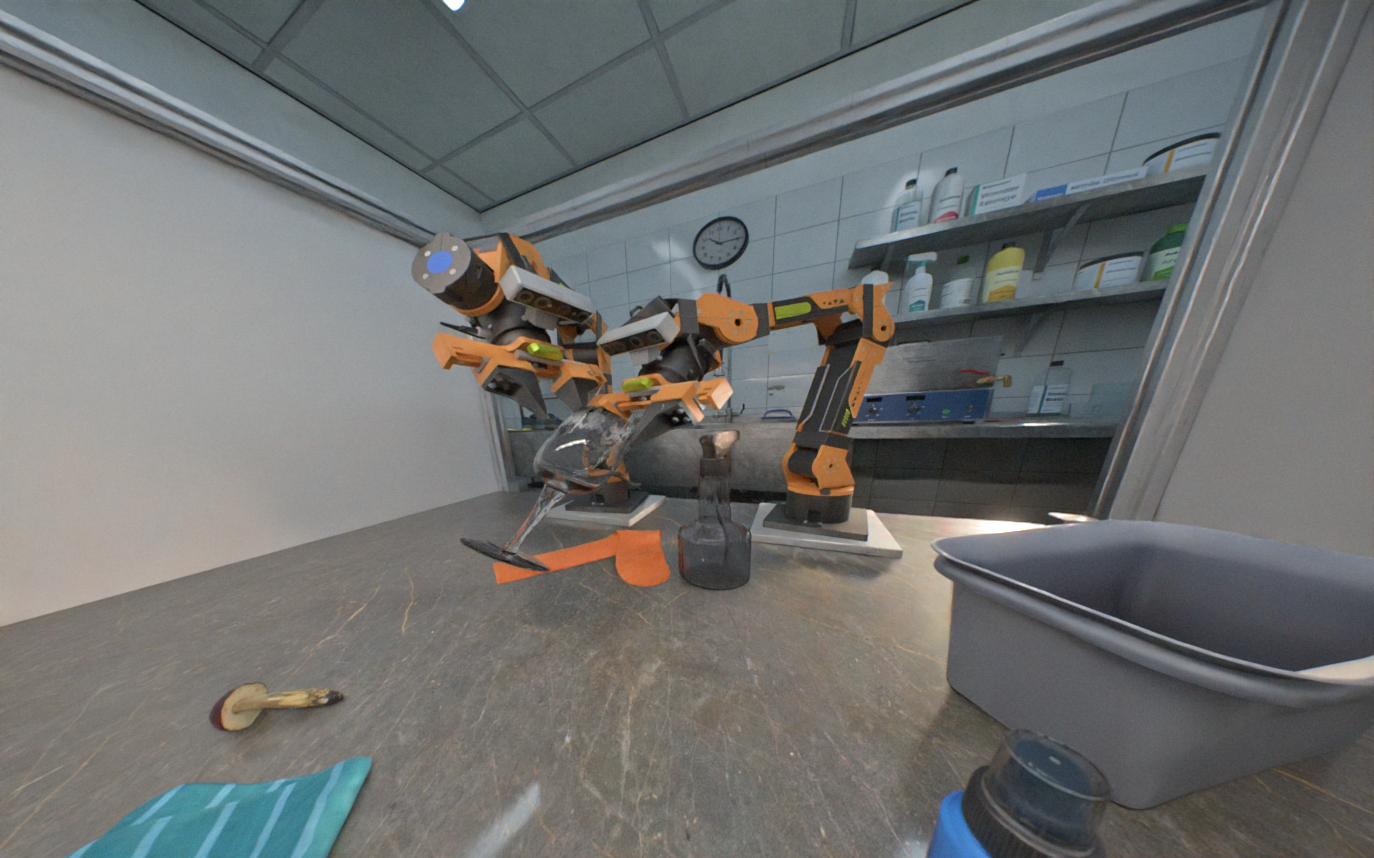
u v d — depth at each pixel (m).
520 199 1.947
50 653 0.311
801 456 0.510
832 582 0.384
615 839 0.158
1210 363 0.388
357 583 0.427
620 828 0.162
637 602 0.359
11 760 0.209
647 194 0.583
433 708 0.235
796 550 0.475
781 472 1.136
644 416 0.309
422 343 0.741
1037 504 1.378
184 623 0.352
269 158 0.494
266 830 0.162
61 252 0.375
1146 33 0.357
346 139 1.472
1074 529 0.246
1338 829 0.152
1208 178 0.373
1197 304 0.380
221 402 0.487
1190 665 0.126
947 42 1.132
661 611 0.340
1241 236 0.361
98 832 0.169
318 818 0.162
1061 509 1.351
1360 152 0.297
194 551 0.474
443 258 0.282
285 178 0.513
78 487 0.393
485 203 1.993
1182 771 0.148
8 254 0.350
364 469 0.656
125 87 0.387
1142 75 0.998
